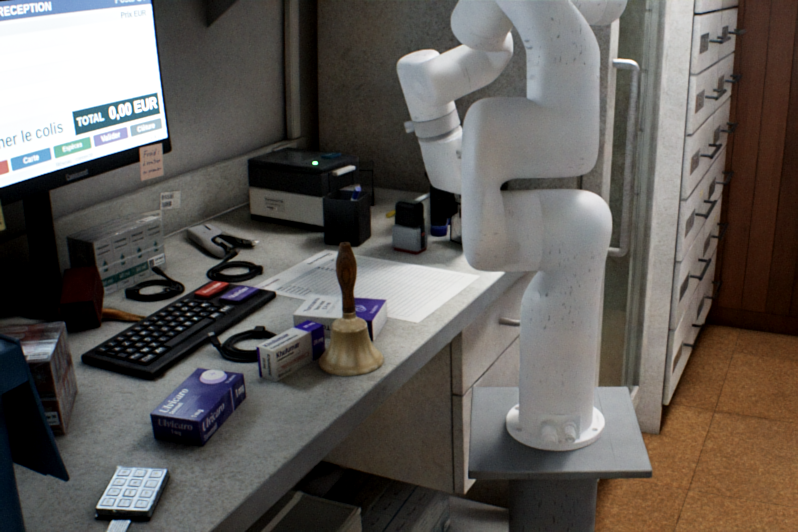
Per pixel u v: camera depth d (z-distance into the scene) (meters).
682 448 2.646
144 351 1.016
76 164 1.071
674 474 2.503
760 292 3.499
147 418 0.896
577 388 1.054
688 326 2.906
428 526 1.794
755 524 2.273
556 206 0.989
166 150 1.248
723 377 3.129
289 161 1.571
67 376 0.887
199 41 1.534
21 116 0.971
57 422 0.831
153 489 0.753
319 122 1.927
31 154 0.992
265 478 0.813
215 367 1.028
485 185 0.955
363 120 1.895
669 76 2.385
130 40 1.154
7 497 0.618
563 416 1.055
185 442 0.854
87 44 1.073
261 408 0.943
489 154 0.951
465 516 1.980
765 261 3.456
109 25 1.110
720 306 3.563
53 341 0.855
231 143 1.681
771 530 2.247
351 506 1.288
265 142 1.796
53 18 1.008
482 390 1.196
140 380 0.977
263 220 1.607
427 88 1.296
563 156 0.978
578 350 1.037
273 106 1.804
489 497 2.102
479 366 1.413
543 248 0.983
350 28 1.839
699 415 2.851
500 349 1.503
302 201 1.561
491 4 1.120
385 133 1.889
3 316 1.111
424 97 1.312
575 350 1.035
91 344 1.056
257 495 0.794
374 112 1.881
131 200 1.390
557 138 0.969
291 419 0.926
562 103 0.971
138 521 0.720
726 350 3.354
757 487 2.448
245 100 1.705
